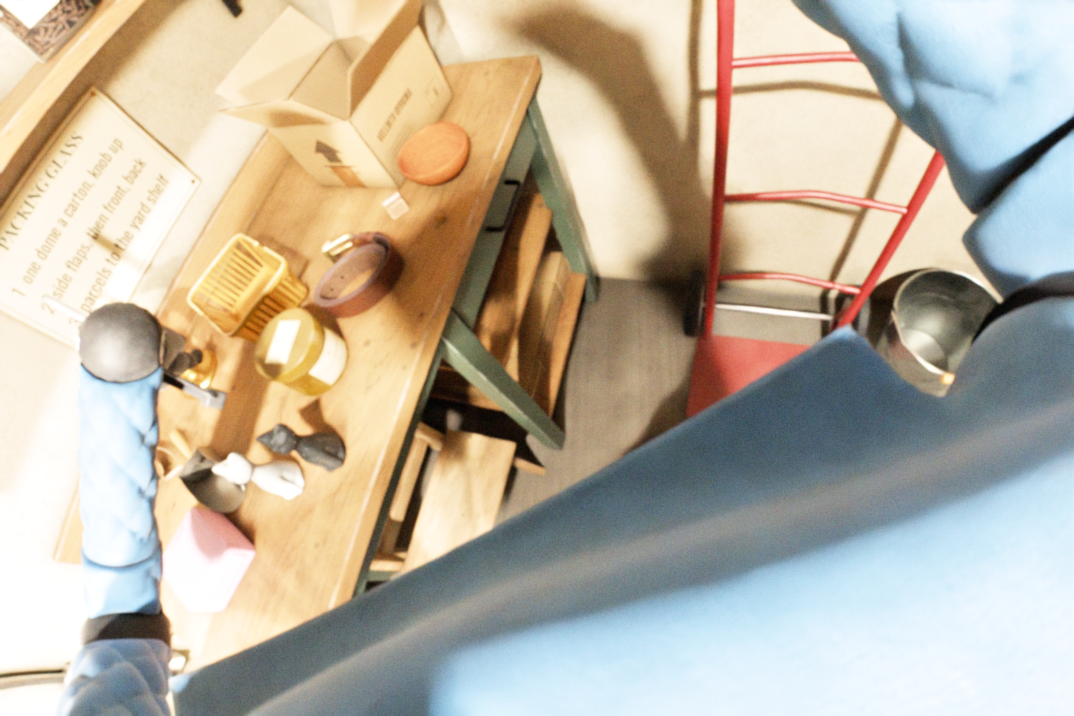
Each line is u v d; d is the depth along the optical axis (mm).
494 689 57
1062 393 80
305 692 70
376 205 770
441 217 700
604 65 870
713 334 1415
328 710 63
